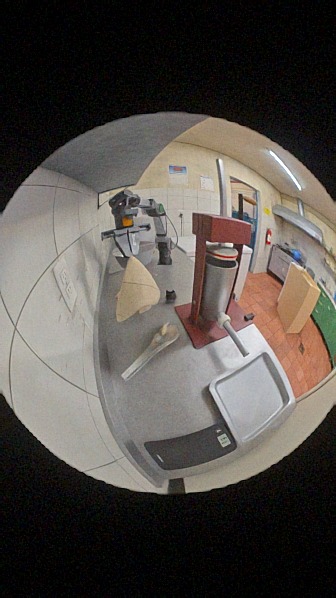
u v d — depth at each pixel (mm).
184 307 544
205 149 538
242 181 1091
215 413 240
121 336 452
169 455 113
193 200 1316
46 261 137
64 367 143
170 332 421
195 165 871
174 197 1237
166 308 554
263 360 342
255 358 339
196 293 397
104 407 193
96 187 324
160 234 692
